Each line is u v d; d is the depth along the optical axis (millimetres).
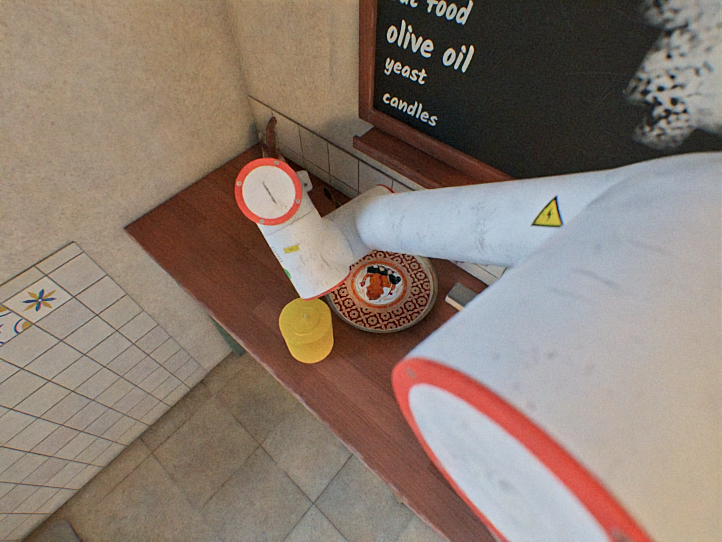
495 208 302
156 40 771
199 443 1497
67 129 740
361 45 631
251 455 1471
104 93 754
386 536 1325
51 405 1085
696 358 107
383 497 1389
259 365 1671
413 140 689
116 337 1127
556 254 153
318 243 480
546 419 99
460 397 121
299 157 1029
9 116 664
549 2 430
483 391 109
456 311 801
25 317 881
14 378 948
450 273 855
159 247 904
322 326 673
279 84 890
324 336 671
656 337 111
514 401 104
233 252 894
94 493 1407
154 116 853
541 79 487
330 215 514
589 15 414
